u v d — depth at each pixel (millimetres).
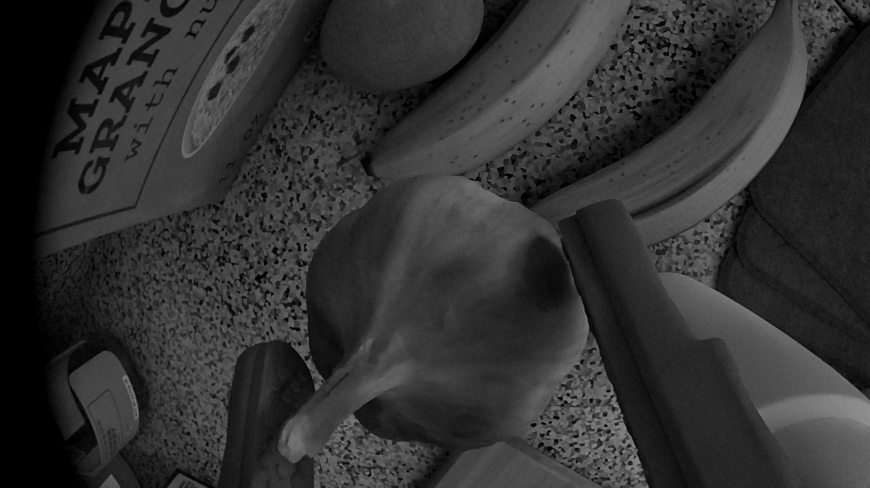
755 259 260
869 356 289
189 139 146
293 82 206
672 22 234
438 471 253
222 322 222
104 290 199
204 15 109
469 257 85
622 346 69
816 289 270
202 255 212
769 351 144
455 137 196
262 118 201
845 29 249
